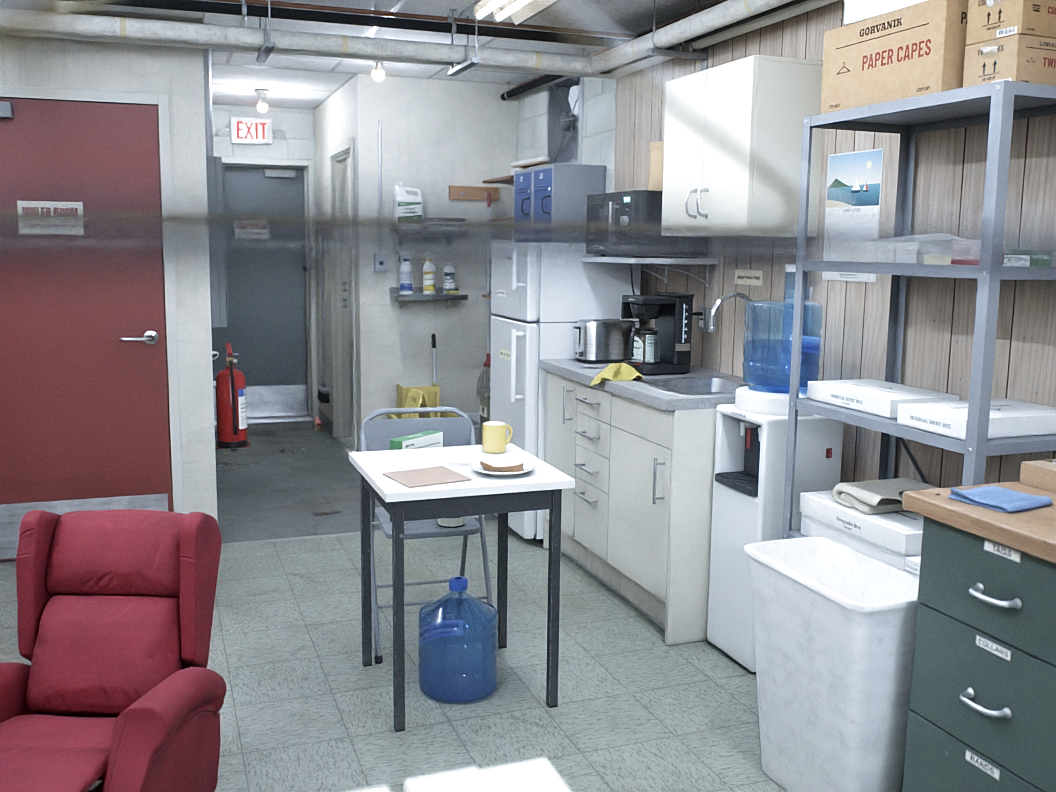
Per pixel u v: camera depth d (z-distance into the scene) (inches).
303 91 270.22
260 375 317.91
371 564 139.04
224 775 105.90
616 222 5.64
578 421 169.75
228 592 161.51
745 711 122.38
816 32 140.08
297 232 4.92
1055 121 103.27
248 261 4.91
